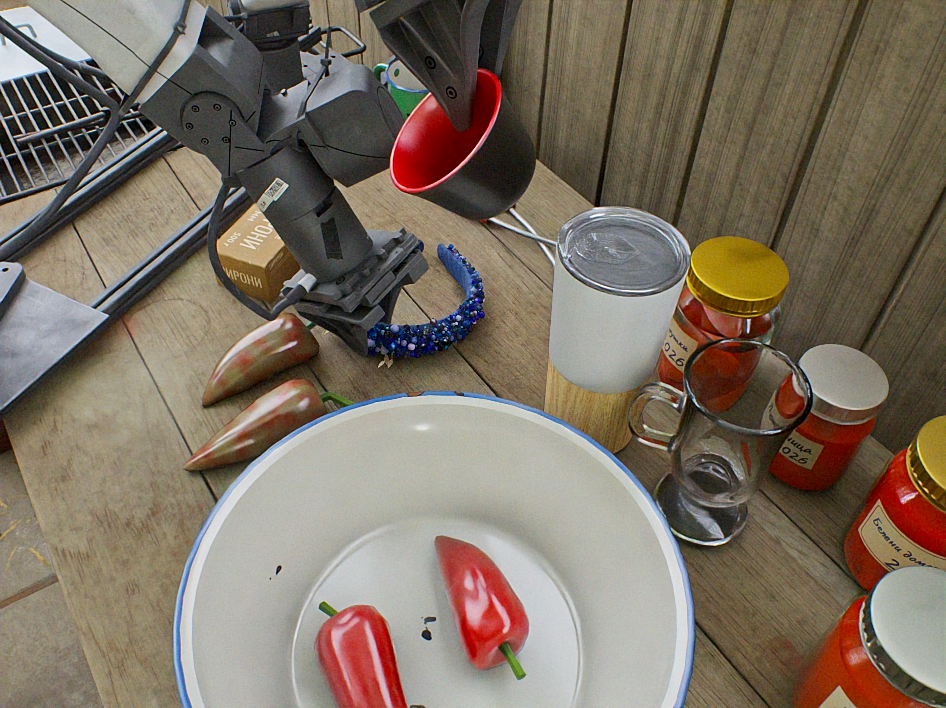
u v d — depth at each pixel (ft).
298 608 1.848
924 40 1.940
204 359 2.375
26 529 4.785
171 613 1.850
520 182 1.589
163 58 1.607
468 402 1.919
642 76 2.807
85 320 2.348
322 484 1.894
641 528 1.744
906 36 1.973
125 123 3.345
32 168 3.813
